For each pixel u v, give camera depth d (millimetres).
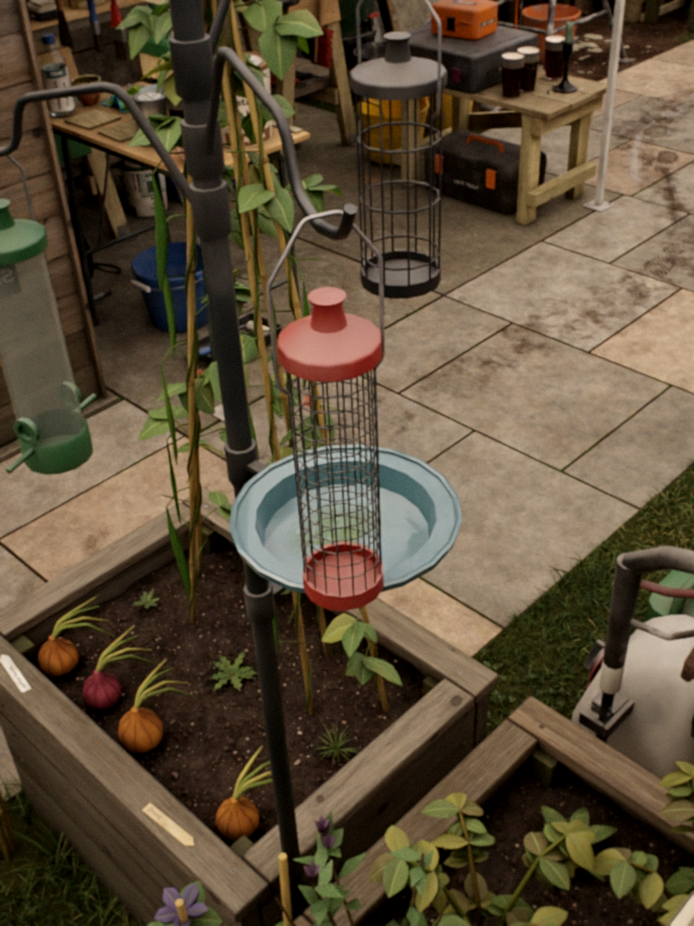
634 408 3114
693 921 119
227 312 881
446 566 2598
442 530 879
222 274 860
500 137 4961
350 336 664
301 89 4667
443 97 4917
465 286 3773
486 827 1553
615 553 2594
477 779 1533
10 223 937
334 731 1667
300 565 894
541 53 5808
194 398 1602
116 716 1750
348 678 1797
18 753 1943
